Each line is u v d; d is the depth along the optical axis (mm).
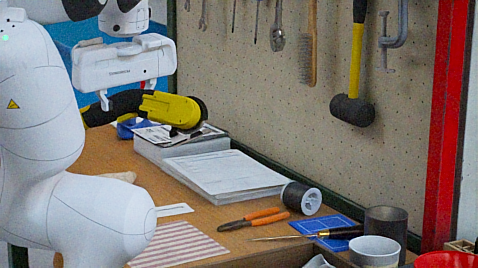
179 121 1620
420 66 1806
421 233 1870
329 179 2145
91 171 2328
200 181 2171
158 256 1813
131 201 1196
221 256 1819
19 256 2680
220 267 1647
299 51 2189
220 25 2527
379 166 1967
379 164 1966
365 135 1997
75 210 1196
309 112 2184
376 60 1929
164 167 2333
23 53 1052
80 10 1089
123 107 1662
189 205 2096
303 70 2051
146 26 1612
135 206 1196
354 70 1945
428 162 1800
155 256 1813
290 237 1896
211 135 2437
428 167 1802
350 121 1947
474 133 1797
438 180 1781
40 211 1208
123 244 1192
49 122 1102
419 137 1837
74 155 1154
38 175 1143
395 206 1935
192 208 2078
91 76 1599
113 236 1188
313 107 2166
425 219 1831
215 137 2446
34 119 1091
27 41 1057
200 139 2419
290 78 2240
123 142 2580
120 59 1626
